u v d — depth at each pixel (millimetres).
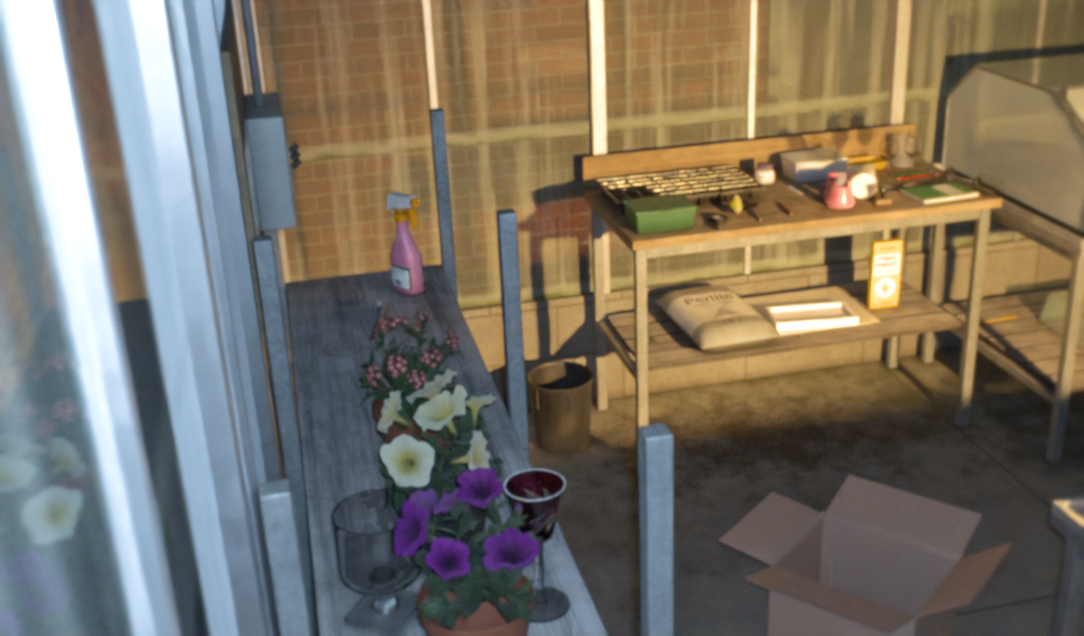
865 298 4556
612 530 3879
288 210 2523
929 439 4346
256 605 1296
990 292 4980
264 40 5103
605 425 4542
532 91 5454
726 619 3432
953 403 4596
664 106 5627
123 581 714
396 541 1387
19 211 6453
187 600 3620
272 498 1167
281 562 1195
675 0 5454
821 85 8908
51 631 3506
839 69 8643
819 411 4579
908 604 3276
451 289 2672
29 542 3951
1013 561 3637
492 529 1460
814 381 4817
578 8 5365
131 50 1062
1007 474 4102
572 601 1599
